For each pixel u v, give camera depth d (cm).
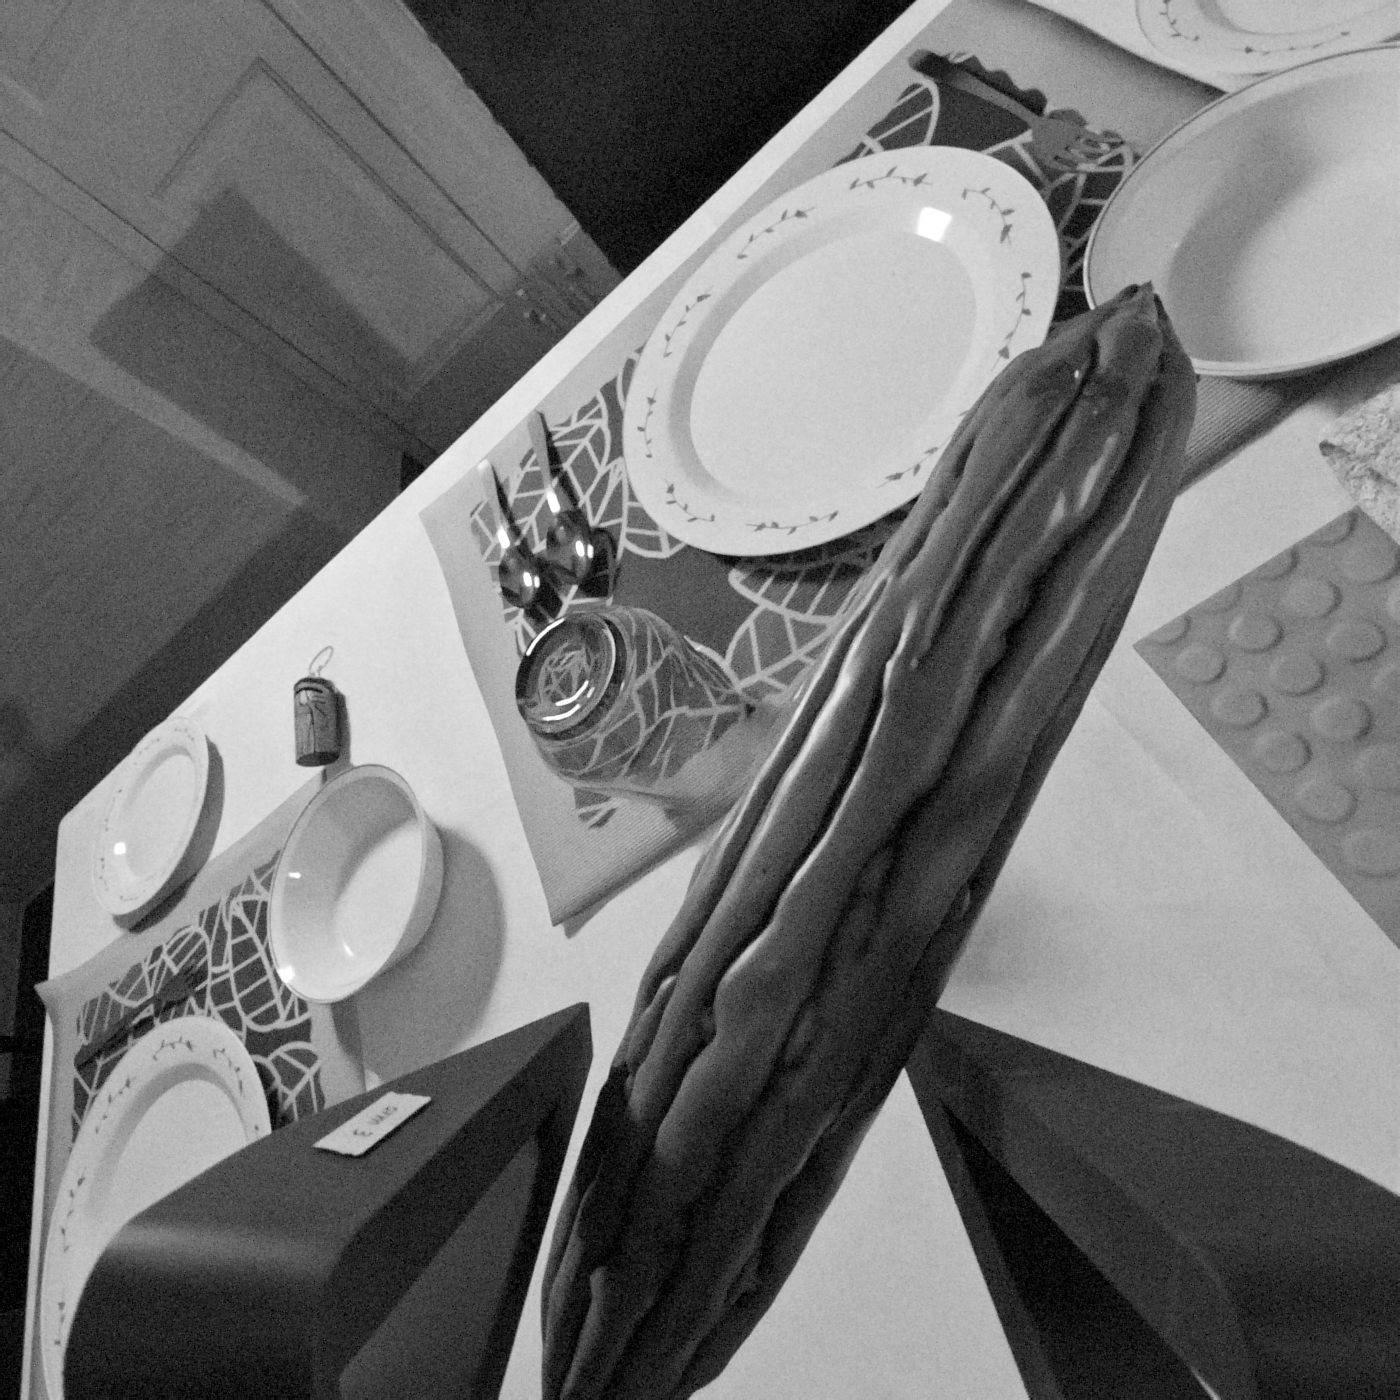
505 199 170.1
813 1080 10.6
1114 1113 8.5
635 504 56.7
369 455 195.4
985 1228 10.3
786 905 10.7
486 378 198.1
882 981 10.5
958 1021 11.9
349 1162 8.0
